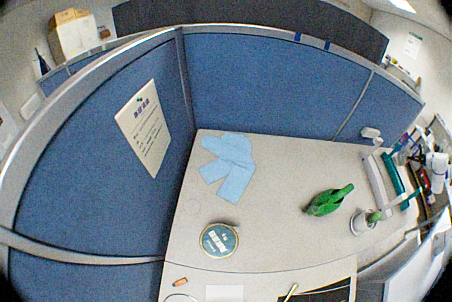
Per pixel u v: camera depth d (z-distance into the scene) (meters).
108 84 0.170
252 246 0.364
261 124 0.669
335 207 0.351
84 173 0.137
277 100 0.559
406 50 0.919
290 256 0.329
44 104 0.078
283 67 0.449
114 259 0.158
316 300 0.196
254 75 0.492
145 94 0.277
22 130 0.051
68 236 0.086
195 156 0.591
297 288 0.248
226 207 0.454
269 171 0.545
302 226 0.394
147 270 0.259
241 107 0.610
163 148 0.396
